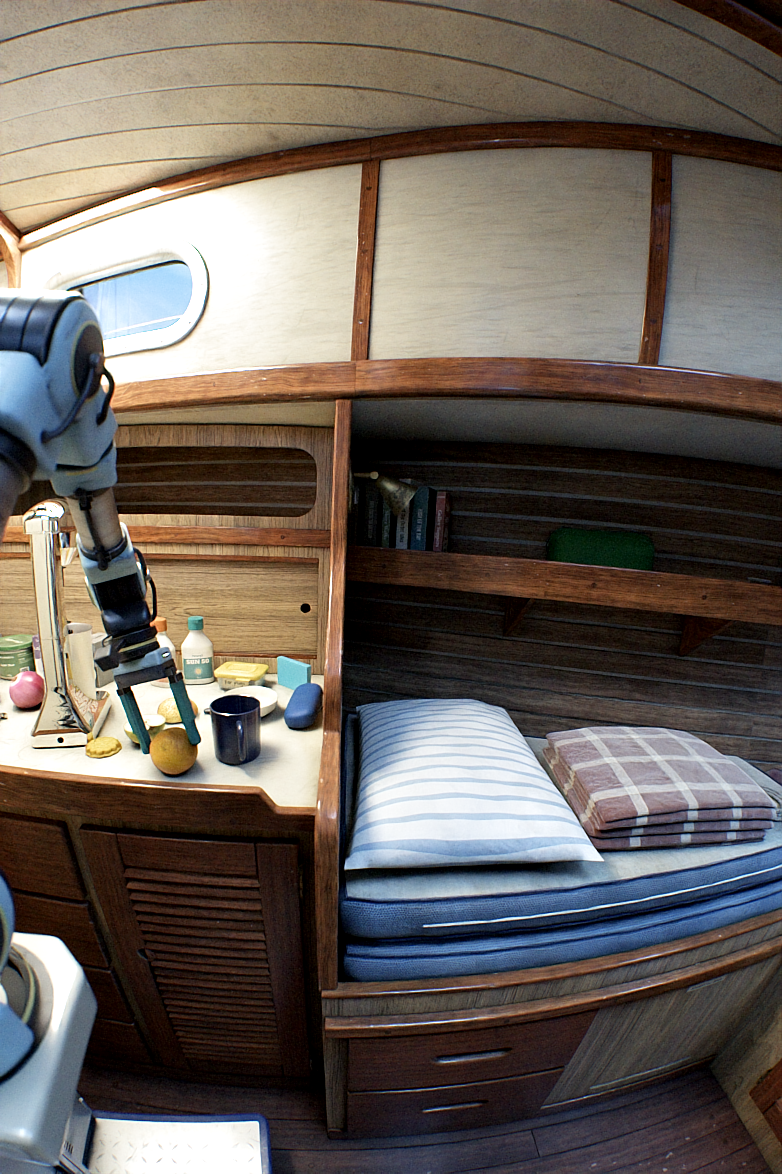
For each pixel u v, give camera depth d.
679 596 0.788
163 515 0.957
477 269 0.590
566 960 0.592
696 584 0.774
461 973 0.577
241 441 0.935
